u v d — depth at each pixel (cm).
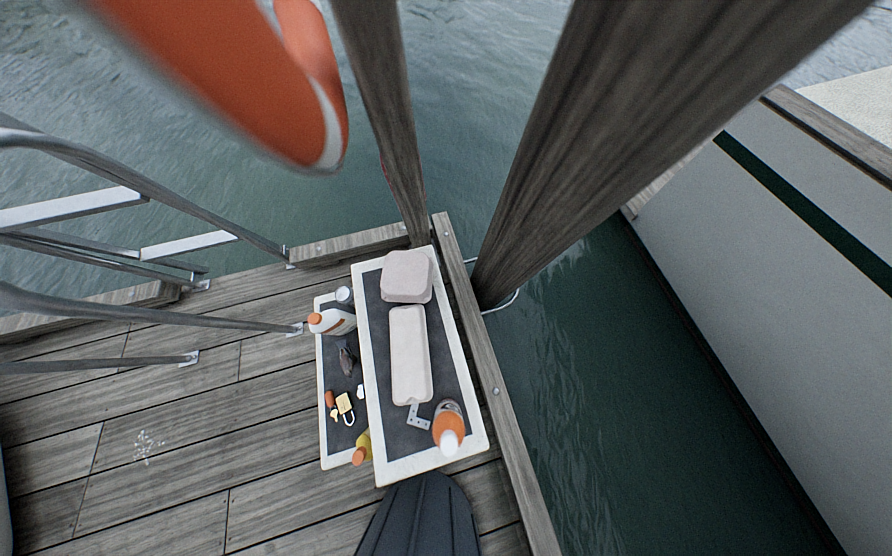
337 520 76.6
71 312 40.2
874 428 67.6
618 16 19.4
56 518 78.0
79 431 87.8
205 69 12.6
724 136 80.4
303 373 94.8
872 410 66.6
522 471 71.5
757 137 71.8
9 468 83.6
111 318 45.3
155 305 102.8
